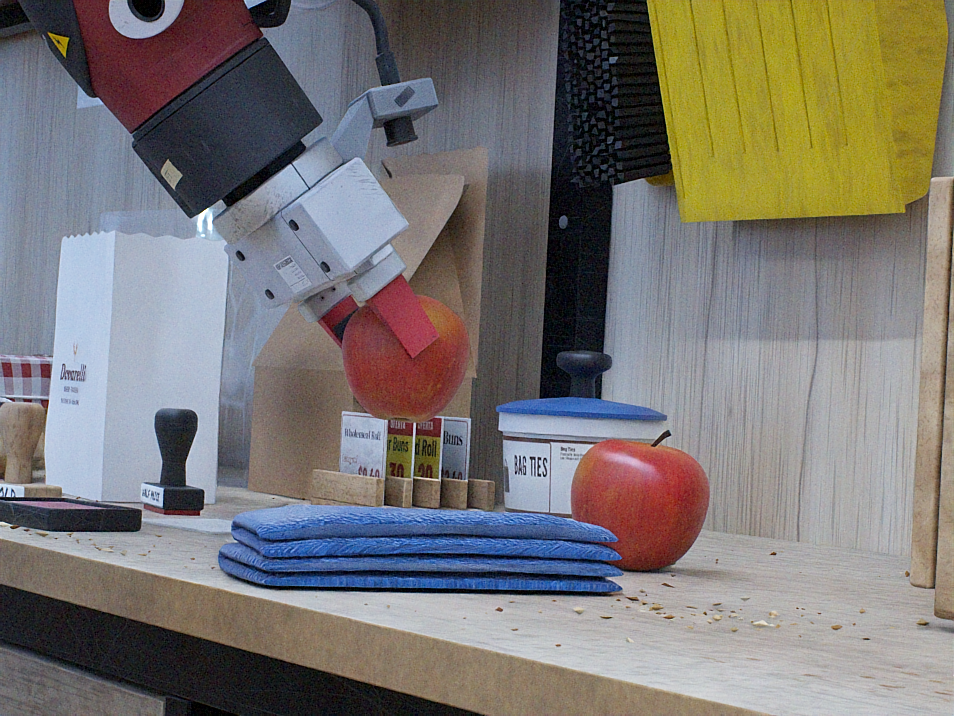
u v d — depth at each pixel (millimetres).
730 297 1475
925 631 897
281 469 1613
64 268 1532
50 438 1530
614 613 904
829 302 1397
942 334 897
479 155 1591
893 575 1177
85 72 1120
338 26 1915
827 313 1398
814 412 1404
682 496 1094
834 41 1314
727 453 1470
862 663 777
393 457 1445
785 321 1430
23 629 1117
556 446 1356
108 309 1441
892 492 1344
